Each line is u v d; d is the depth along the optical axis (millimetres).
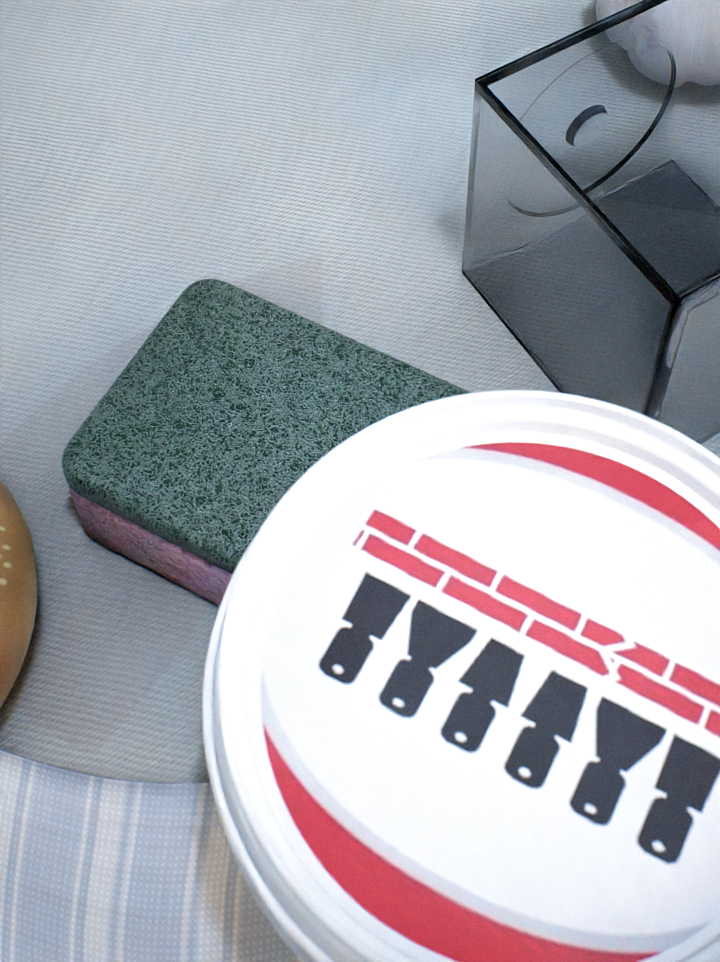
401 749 200
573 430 229
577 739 201
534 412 229
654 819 194
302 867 187
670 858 191
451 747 200
